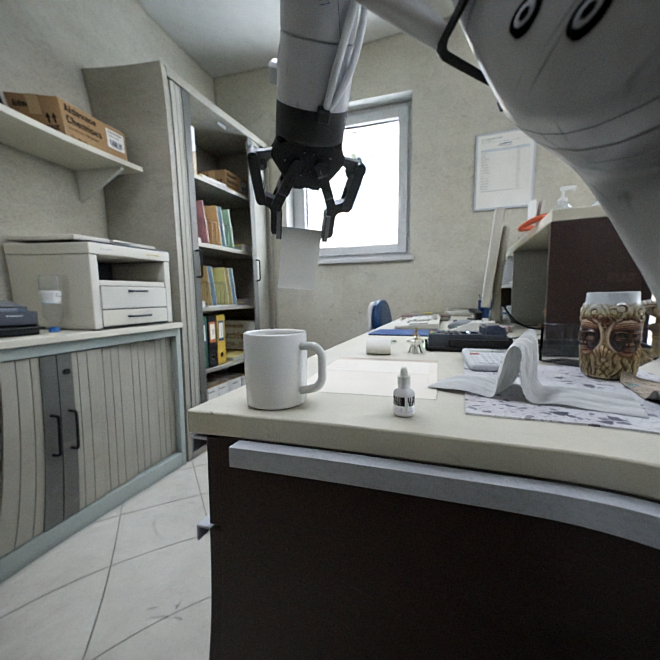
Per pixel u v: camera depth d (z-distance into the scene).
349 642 0.434
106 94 1.917
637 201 0.169
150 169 1.890
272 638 0.467
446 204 2.410
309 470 0.404
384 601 0.416
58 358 1.366
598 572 0.347
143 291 1.675
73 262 1.495
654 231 0.163
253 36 2.422
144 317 1.716
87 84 1.942
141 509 1.583
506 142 2.260
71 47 1.926
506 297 2.334
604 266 0.911
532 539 0.360
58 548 1.400
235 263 2.902
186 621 1.063
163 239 1.910
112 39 2.111
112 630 1.075
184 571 1.230
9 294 1.628
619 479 0.333
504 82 0.140
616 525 0.319
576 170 0.185
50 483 1.368
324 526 0.430
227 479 0.467
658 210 0.163
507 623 0.377
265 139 2.759
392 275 2.564
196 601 1.118
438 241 2.447
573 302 0.937
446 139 2.373
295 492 0.438
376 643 0.424
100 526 1.488
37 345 1.303
